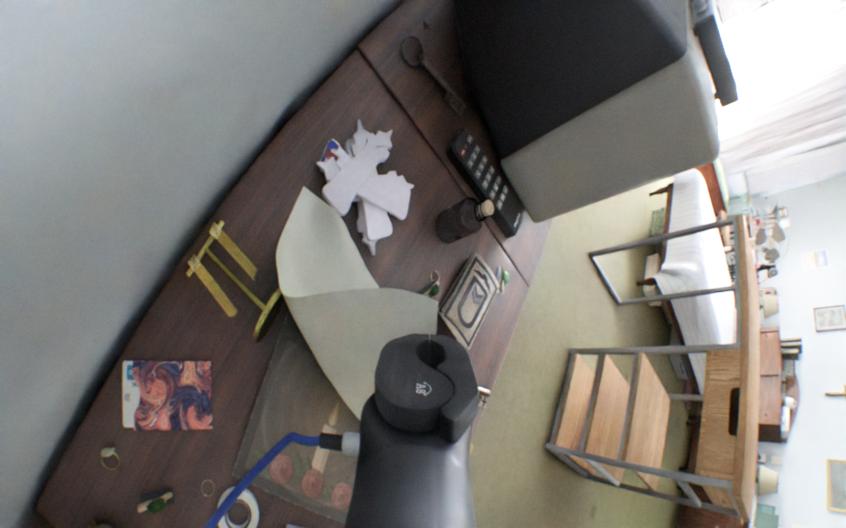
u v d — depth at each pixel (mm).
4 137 67
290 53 288
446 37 548
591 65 374
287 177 379
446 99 523
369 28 500
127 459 248
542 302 1758
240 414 321
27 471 179
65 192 110
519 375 1608
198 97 186
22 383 133
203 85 183
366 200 409
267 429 331
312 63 371
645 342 2504
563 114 435
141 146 155
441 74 531
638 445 1368
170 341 289
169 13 115
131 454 251
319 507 350
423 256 475
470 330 478
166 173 203
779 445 2394
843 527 1635
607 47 349
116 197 155
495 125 527
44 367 152
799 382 2485
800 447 2215
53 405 185
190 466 284
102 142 119
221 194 365
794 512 2007
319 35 325
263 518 318
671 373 2845
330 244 388
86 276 161
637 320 2439
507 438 1525
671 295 1905
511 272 569
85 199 127
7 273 92
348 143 422
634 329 2393
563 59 397
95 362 238
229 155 312
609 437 1604
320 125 408
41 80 72
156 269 287
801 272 2940
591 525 1872
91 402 271
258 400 330
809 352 2515
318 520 352
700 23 314
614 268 2277
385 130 461
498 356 534
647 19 302
